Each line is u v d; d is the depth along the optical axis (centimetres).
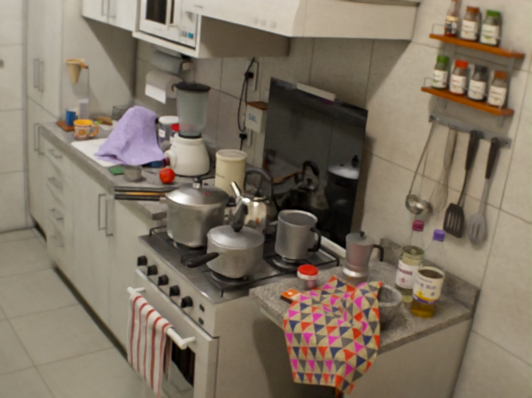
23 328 317.7
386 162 221.3
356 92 228.0
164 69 337.3
